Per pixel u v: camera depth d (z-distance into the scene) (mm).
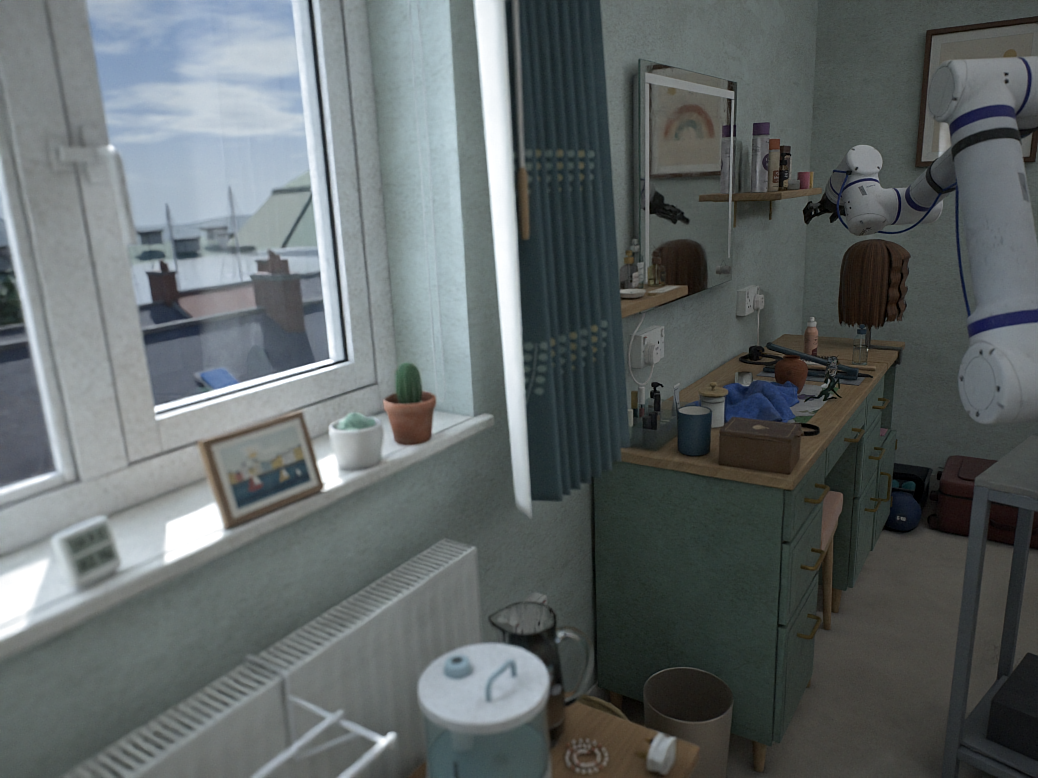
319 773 1091
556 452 1319
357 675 1137
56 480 1028
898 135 3124
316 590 1184
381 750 899
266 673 1016
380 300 1490
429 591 1250
